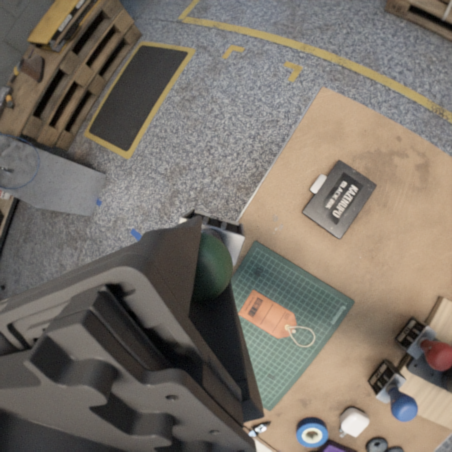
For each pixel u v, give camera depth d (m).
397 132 0.333
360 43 1.044
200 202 1.254
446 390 0.246
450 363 0.194
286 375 0.355
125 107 1.480
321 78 1.105
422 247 0.311
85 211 1.424
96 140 1.537
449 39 0.858
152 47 1.473
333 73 1.086
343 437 0.315
